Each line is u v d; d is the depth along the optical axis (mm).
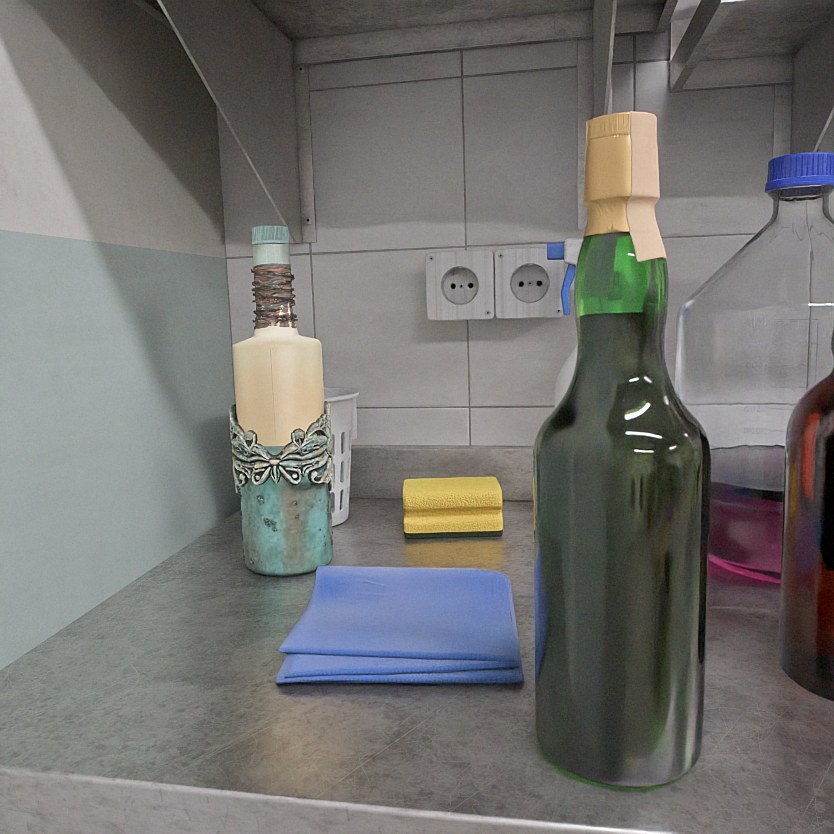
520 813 320
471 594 525
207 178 824
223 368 864
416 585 544
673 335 791
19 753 375
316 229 846
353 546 690
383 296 843
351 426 763
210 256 831
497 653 447
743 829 304
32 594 542
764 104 741
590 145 323
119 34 653
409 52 786
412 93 803
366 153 822
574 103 774
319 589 535
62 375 578
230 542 713
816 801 319
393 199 824
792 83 729
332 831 332
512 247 808
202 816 344
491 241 811
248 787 344
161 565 654
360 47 803
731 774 340
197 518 798
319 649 458
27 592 537
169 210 742
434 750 368
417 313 839
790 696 405
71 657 481
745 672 433
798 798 322
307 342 602
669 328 791
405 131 810
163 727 396
